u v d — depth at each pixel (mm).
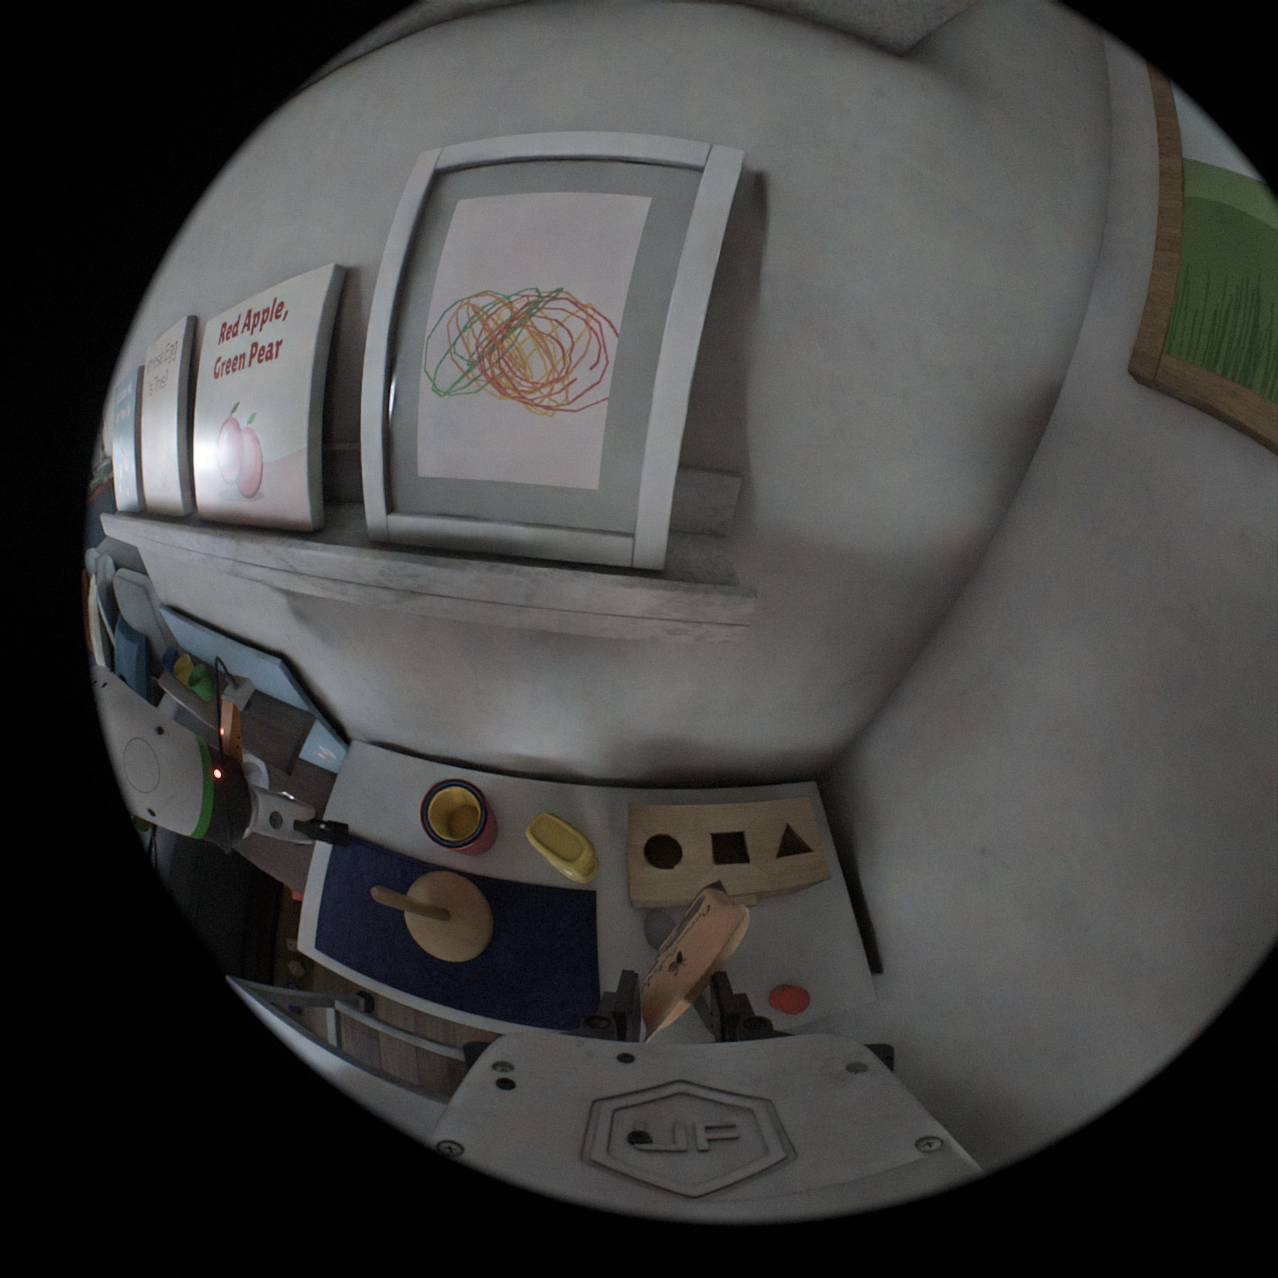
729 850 419
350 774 310
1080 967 97
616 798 452
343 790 286
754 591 184
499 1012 160
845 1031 289
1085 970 91
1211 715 96
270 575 114
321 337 107
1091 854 148
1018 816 228
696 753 458
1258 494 73
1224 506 100
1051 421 244
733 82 90
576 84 75
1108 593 194
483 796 344
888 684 430
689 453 232
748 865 330
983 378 221
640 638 183
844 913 364
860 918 381
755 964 295
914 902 305
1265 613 68
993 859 235
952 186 134
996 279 175
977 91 75
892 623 361
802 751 501
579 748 420
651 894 282
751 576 298
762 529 274
